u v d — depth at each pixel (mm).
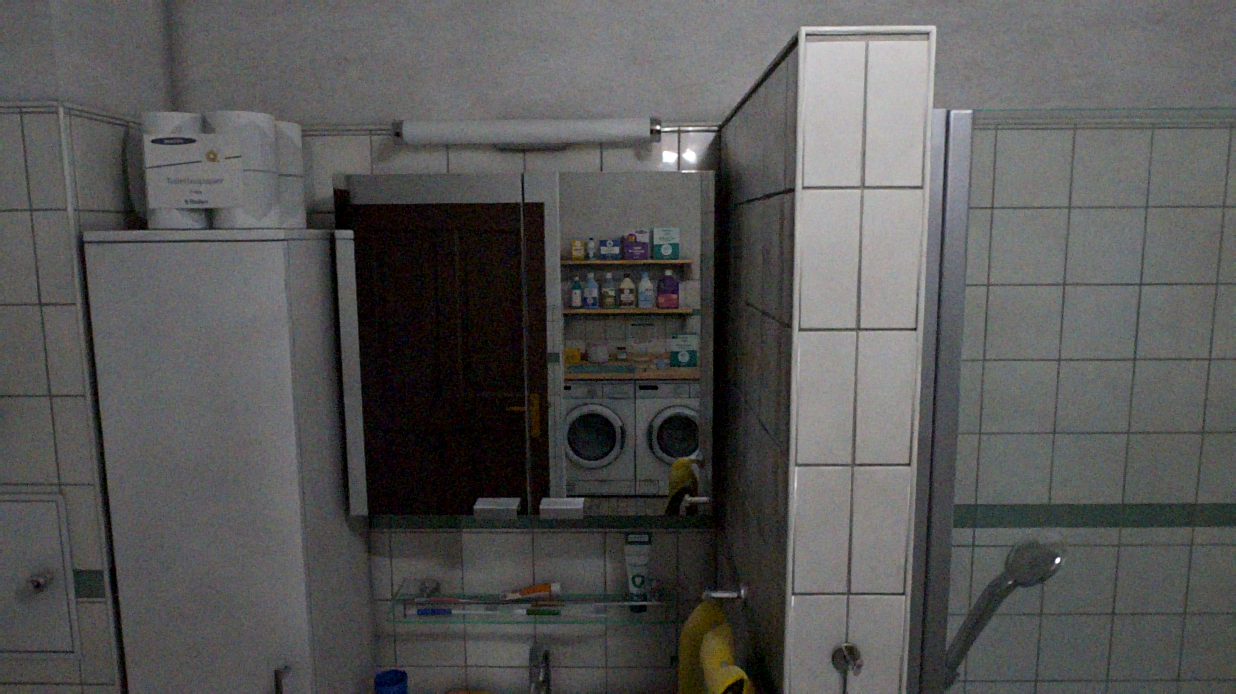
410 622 1580
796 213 858
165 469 1338
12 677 1396
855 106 843
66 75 1281
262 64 1575
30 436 1335
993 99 1559
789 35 1550
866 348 877
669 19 1550
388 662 1738
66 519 1353
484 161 1588
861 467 896
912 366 879
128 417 1326
